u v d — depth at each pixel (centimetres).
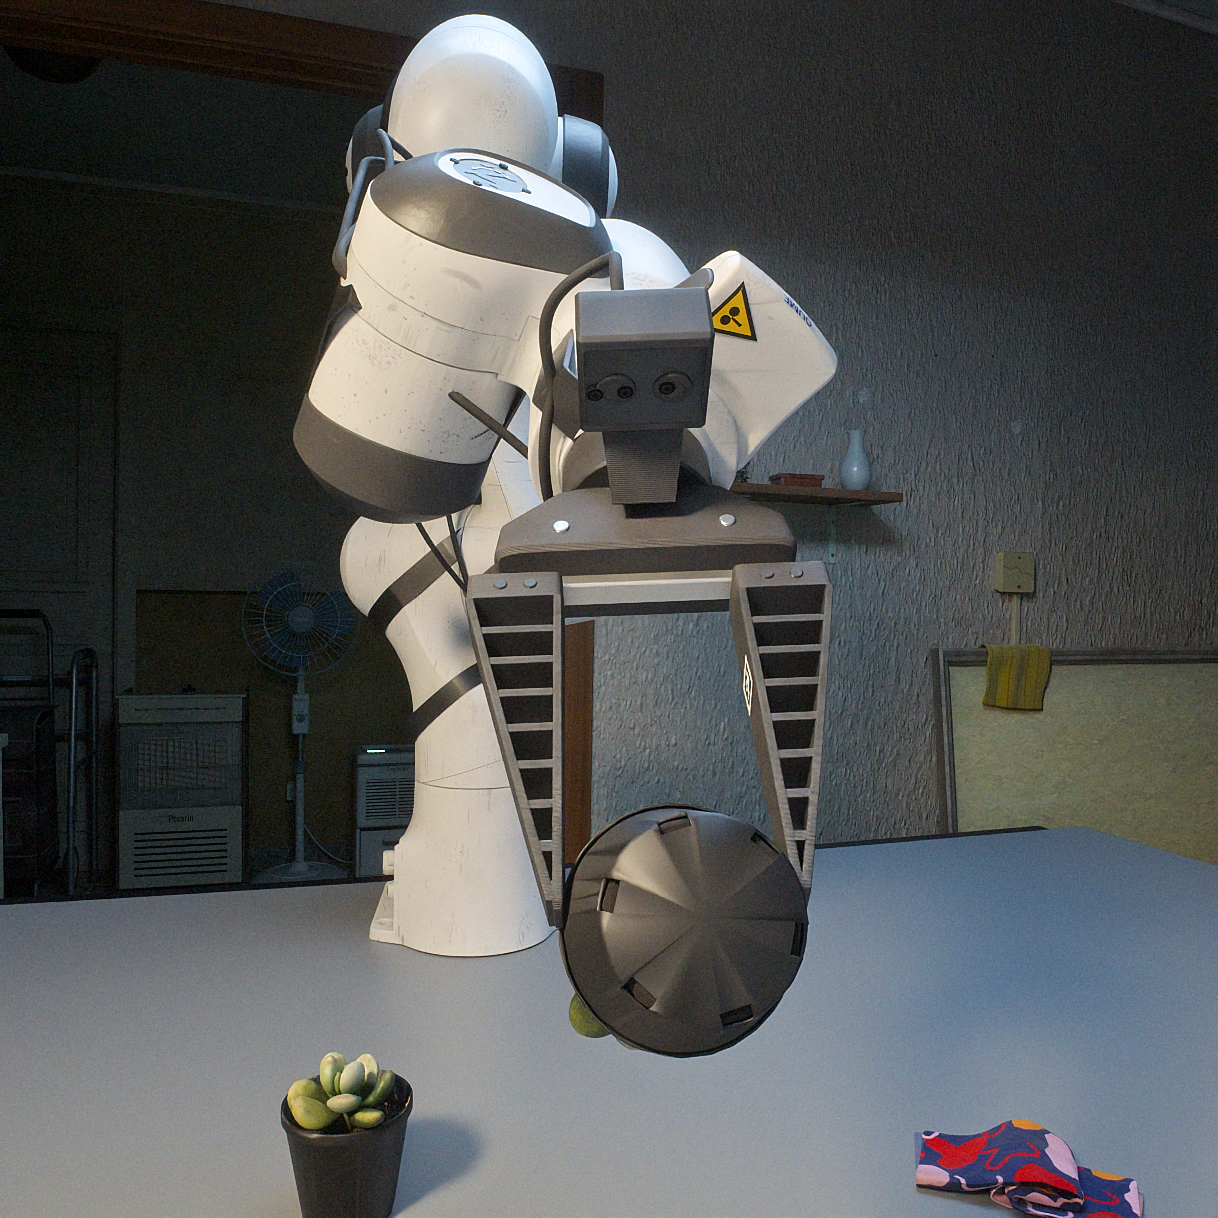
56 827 324.9
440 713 81.2
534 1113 55.5
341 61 167.9
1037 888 100.9
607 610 34.6
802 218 198.7
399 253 38.8
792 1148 52.3
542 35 180.0
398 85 57.9
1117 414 227.3
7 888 329.9
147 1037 63.5
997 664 210.9
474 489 48.8
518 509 79.7
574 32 181.9
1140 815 223.5
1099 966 79.0
